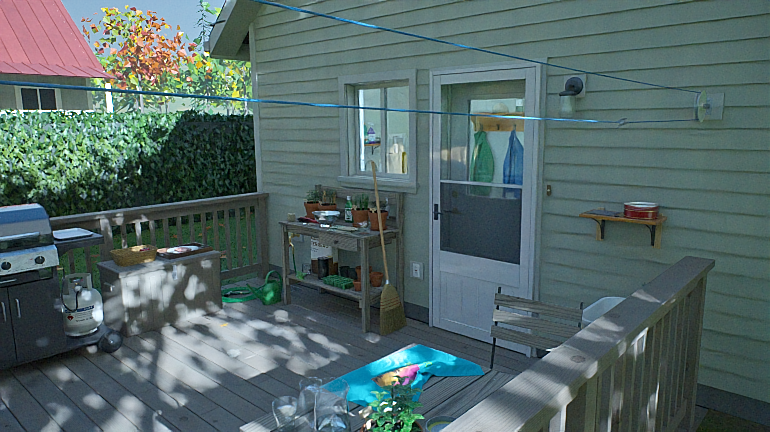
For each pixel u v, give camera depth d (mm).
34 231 3631
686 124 3050
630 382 2151
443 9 4046
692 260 2835
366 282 4313
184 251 4804
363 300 4333
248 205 5727
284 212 5726
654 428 2490
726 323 3052
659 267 3257
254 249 7333
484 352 3979
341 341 4214
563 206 3614
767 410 2976
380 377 2031
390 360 2216
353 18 4672
